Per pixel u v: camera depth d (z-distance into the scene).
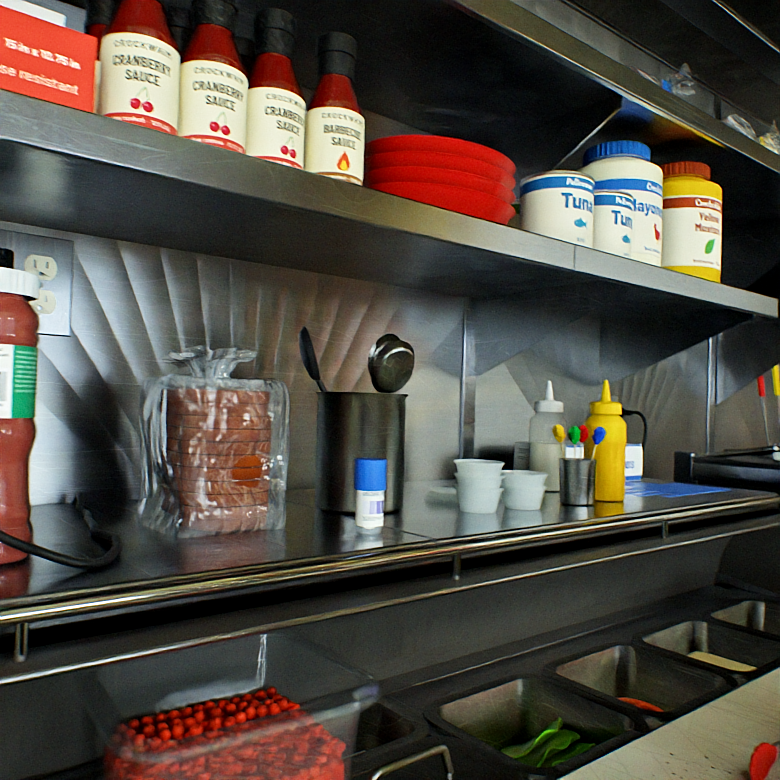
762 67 1.635
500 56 0.905
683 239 1.180
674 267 1.183
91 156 0.493
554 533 0.711
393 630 0.730
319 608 0.527
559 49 0.853
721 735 0.608
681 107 1.034
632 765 0.552
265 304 0.978
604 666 0.836
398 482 0.813
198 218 0.735
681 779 0.533
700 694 0.782
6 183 0.631
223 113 0.599
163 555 0.557
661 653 0.831
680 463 1.464
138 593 0.447
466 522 0.755
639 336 1.402
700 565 1.143
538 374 1.352
